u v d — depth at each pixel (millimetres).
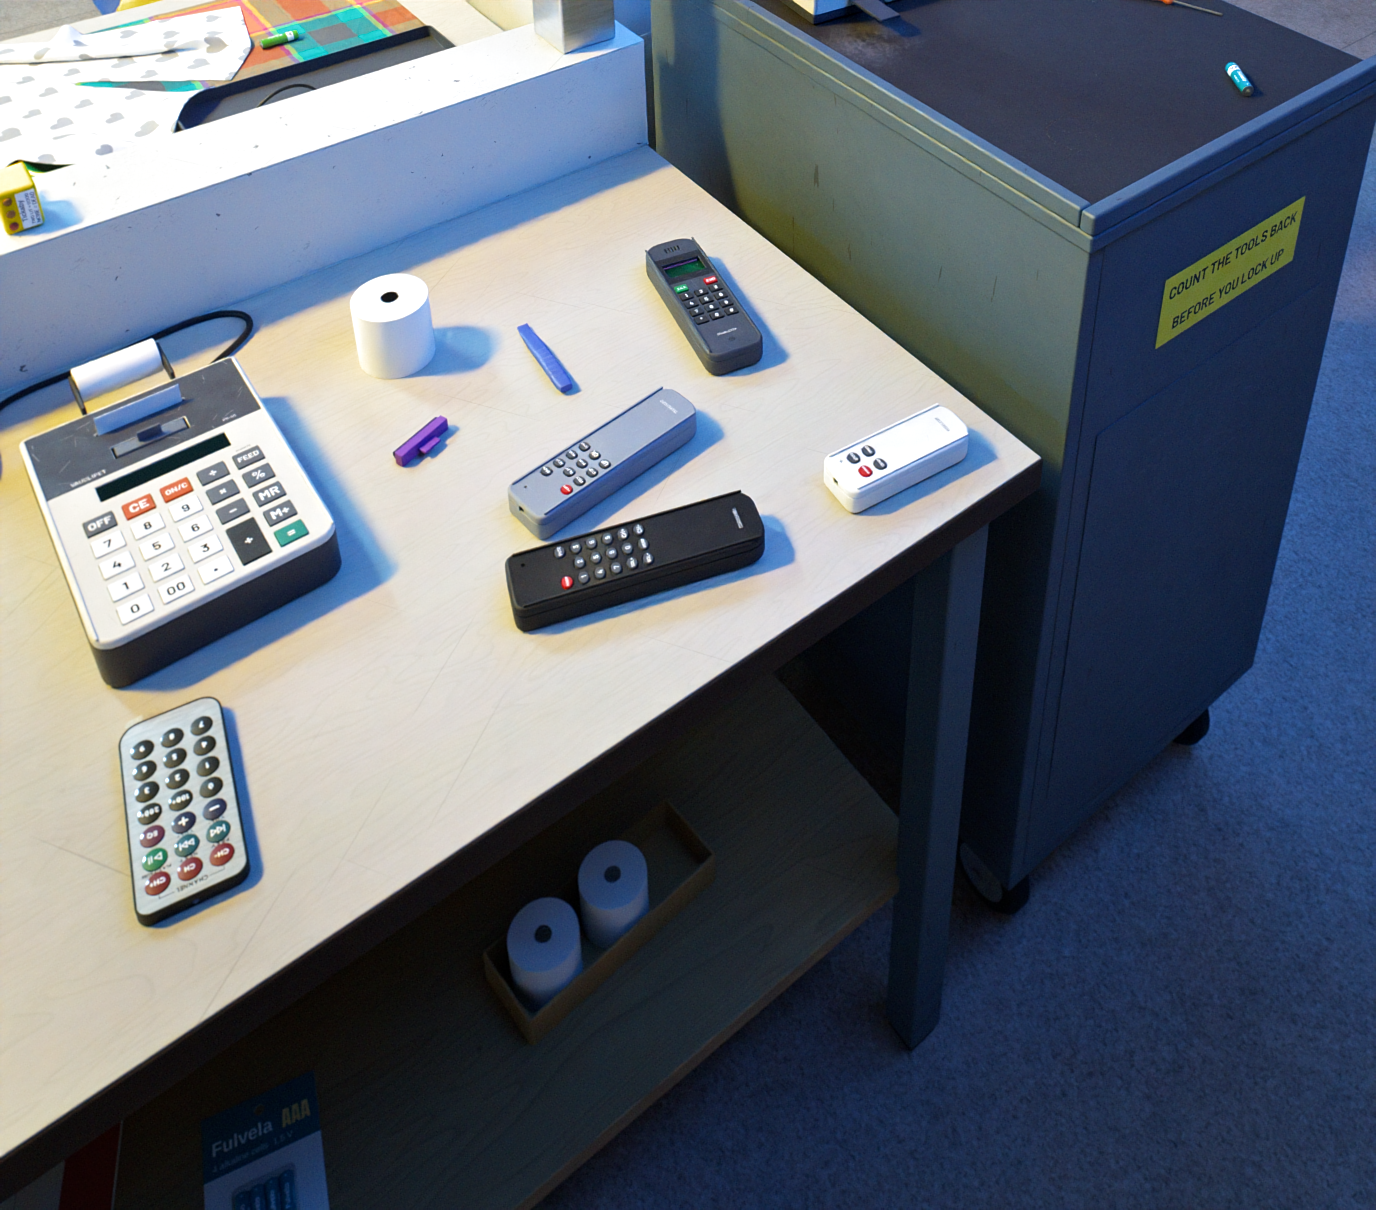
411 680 841
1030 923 1447
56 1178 1037
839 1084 1312
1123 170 1073
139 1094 659
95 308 1086
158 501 912
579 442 992
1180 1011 1372
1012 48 1255
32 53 1527
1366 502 1977
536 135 1303
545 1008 1119
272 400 1059
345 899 724
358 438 1024
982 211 1097
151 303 1114
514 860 1262
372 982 1168
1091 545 1184
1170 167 1052
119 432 968
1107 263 1032
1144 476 1204
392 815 765
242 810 766
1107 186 1052
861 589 914
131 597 843
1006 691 1252
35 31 3245
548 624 875
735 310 1125
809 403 1063
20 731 808
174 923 712
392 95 1243
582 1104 1089
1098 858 1509
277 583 877
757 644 867
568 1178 1244
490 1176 1046
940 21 1303
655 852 1267
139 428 972
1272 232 1197
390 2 1685
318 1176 1044
